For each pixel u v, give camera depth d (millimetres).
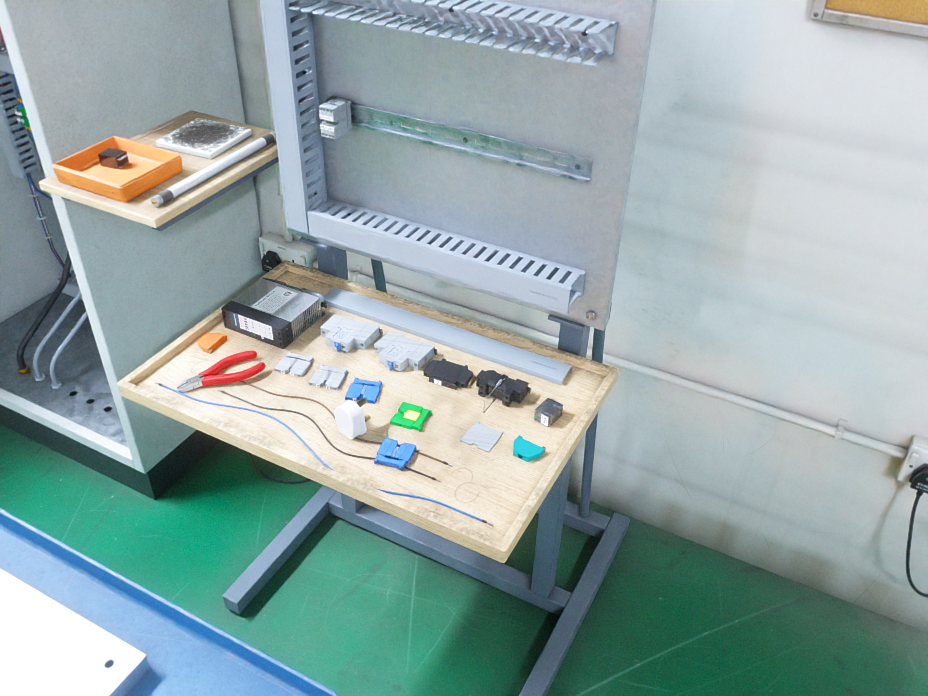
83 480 2067
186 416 1230
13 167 2207
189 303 1911
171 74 1657
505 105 1158
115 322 1726
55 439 2105
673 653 1724
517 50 1042
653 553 1928
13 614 763
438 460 1178
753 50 1320
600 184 1154
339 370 1325
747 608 1814
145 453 1932
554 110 1127
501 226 1272
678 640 1748
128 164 1380
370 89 1251
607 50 1047
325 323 1405
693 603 1822
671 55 1385
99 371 2241
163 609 781
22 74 1385
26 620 758
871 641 1754
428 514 1085
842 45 1256
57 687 707
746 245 1501
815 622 1789
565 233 1224
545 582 1733
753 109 1368
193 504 2014
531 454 1182
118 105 1566
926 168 1291
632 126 1087
